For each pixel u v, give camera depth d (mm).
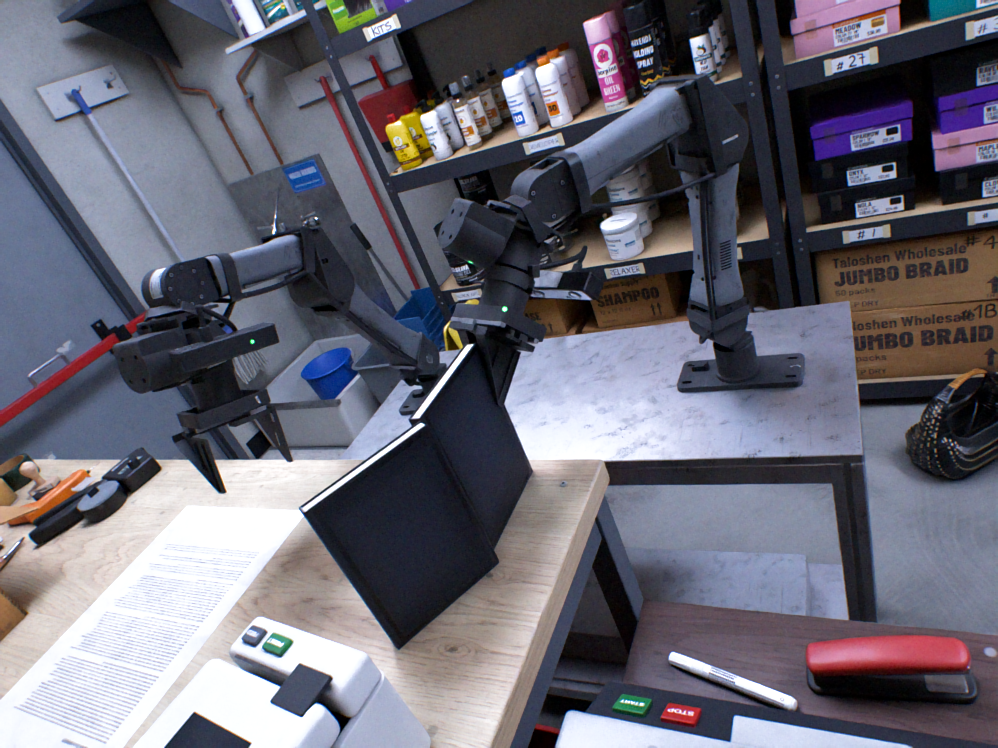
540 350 1338
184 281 810
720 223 885
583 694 1430
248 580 900
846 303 1095
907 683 629
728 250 906
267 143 2878
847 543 910
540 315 2364
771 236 1807
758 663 708
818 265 1837
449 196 2686
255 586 884
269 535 973
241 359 3016
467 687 636
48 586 1078
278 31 2359
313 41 2500
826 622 718
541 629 675
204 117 2925
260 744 479
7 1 2346
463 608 722
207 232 3025
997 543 1506
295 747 470
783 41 1788
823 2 1482
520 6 2143
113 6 2506
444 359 1462
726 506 1896
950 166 1581
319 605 808
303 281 1015
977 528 1556
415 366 1178
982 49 1425
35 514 1283
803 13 1508
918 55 1441
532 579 722
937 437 1646
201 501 1134
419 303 2804
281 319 3371
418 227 2839
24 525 1313
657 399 1061
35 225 2437
